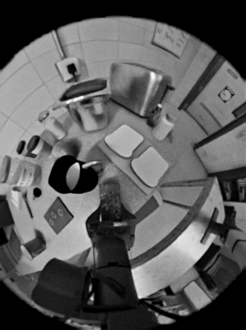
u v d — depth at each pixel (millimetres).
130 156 212
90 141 250
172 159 245
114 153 226
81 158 239
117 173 233
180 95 709
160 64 207
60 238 188
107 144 217
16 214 182
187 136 270
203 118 1240
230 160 535
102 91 110
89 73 172
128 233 114
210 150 904
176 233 185
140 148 231
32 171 176
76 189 124
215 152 810
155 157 213
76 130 259
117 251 82
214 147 783
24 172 141
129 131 226
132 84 153
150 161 211
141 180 202
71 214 204
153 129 247
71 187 169
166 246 165
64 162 138
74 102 113
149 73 95
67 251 178
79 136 254
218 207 174
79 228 201
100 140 251
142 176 203
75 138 252
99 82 147
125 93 204
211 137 770
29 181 166
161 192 1127
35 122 196
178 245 155
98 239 109
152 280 122
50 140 253
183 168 1205
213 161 944
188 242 154
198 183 305
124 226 119
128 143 219
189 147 1297
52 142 251
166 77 95
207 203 179
